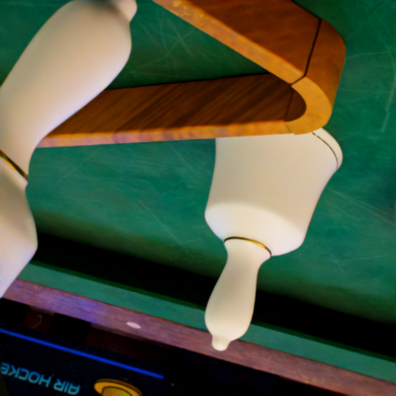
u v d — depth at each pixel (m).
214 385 2.560
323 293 0.637
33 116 0.204
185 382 2.564
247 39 0.317
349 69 0.365
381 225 0.498
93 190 0.587
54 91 0.204
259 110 0.375
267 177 0.406
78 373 2.607
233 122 0.380
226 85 0.396
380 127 0.401
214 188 0.422
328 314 0.658
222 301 0.396
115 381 2.589
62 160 0.555
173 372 2.593
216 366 2.593
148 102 0.421
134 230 0.637
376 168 0.438
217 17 0.312
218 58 0.389
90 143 0.443
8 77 0.207
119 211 0.609
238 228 0.409
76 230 0.678
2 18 0.414
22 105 0.203
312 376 0.720
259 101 0.378
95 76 0.208
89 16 0.205
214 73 0.401
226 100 0.391
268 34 0.322
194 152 0.485
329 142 0.421
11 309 2.769
